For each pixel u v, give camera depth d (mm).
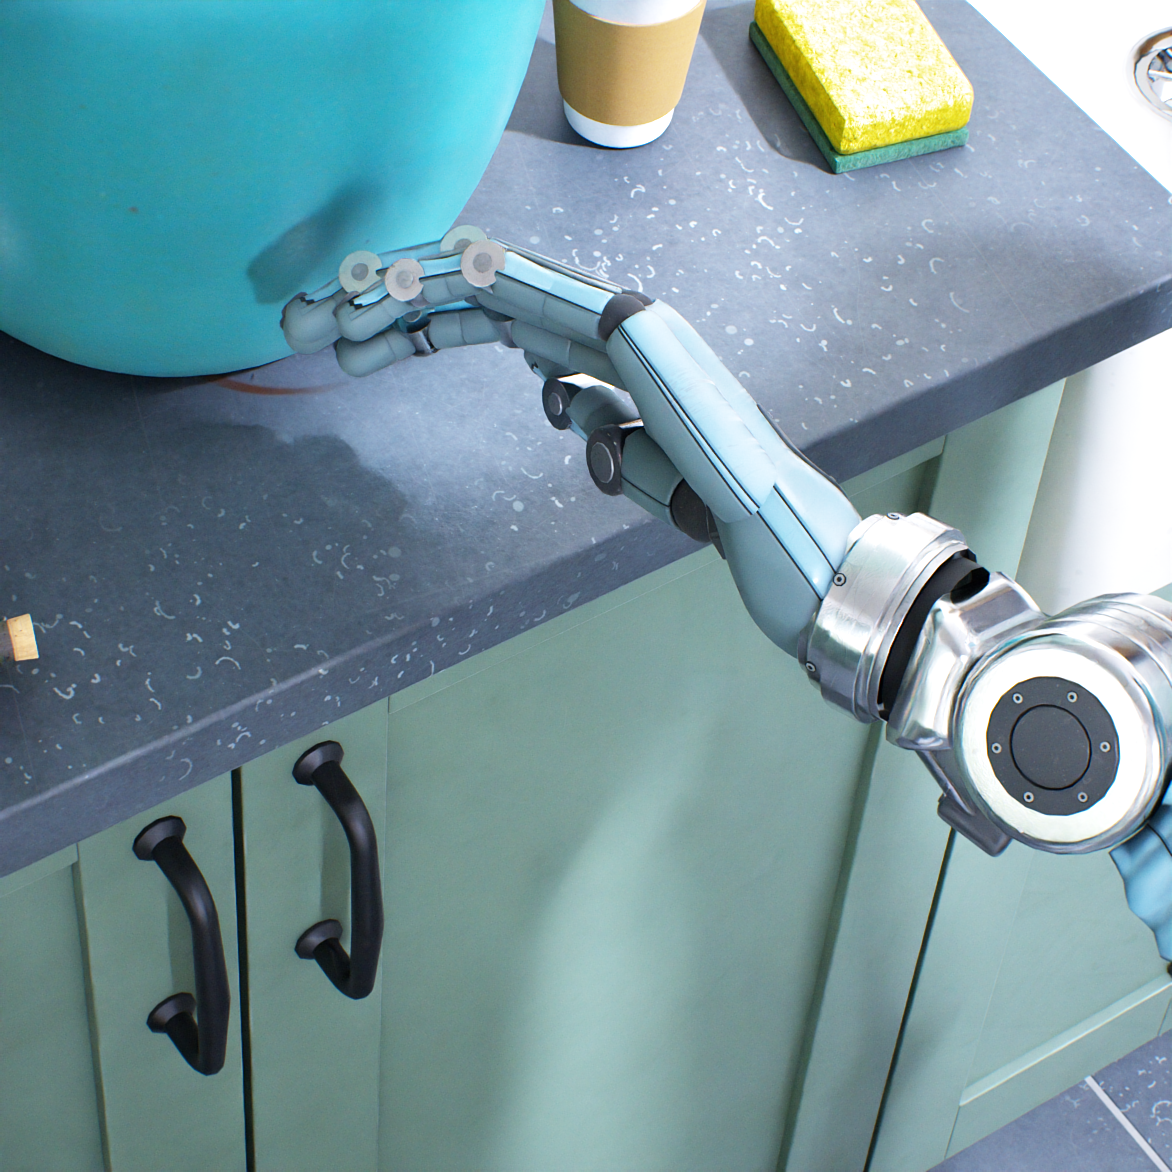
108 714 1082
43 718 1080
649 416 978
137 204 1047
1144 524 1426
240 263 1082
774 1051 1675
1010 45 1335
